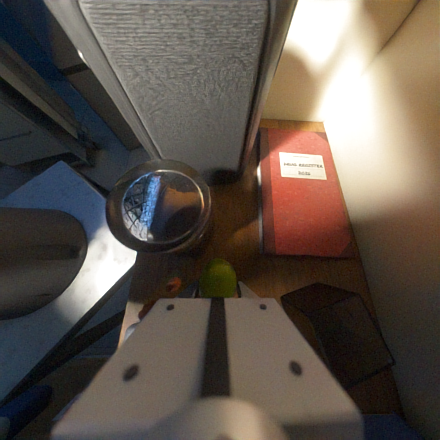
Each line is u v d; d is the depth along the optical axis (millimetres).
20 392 270
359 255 263
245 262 248
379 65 240
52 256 273
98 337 440
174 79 113
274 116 354
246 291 176
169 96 124
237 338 85
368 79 258
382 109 234
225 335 81
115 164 1297
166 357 72
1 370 250
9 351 258
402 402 200
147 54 99
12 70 727
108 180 1243
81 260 306
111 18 84
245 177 303
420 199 187
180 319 101
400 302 205
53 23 643
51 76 1550
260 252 249
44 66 1467
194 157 195
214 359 65
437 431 168
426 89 184
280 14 98
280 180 280
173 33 92
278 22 101
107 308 949
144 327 92
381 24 212
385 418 187
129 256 320
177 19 88
